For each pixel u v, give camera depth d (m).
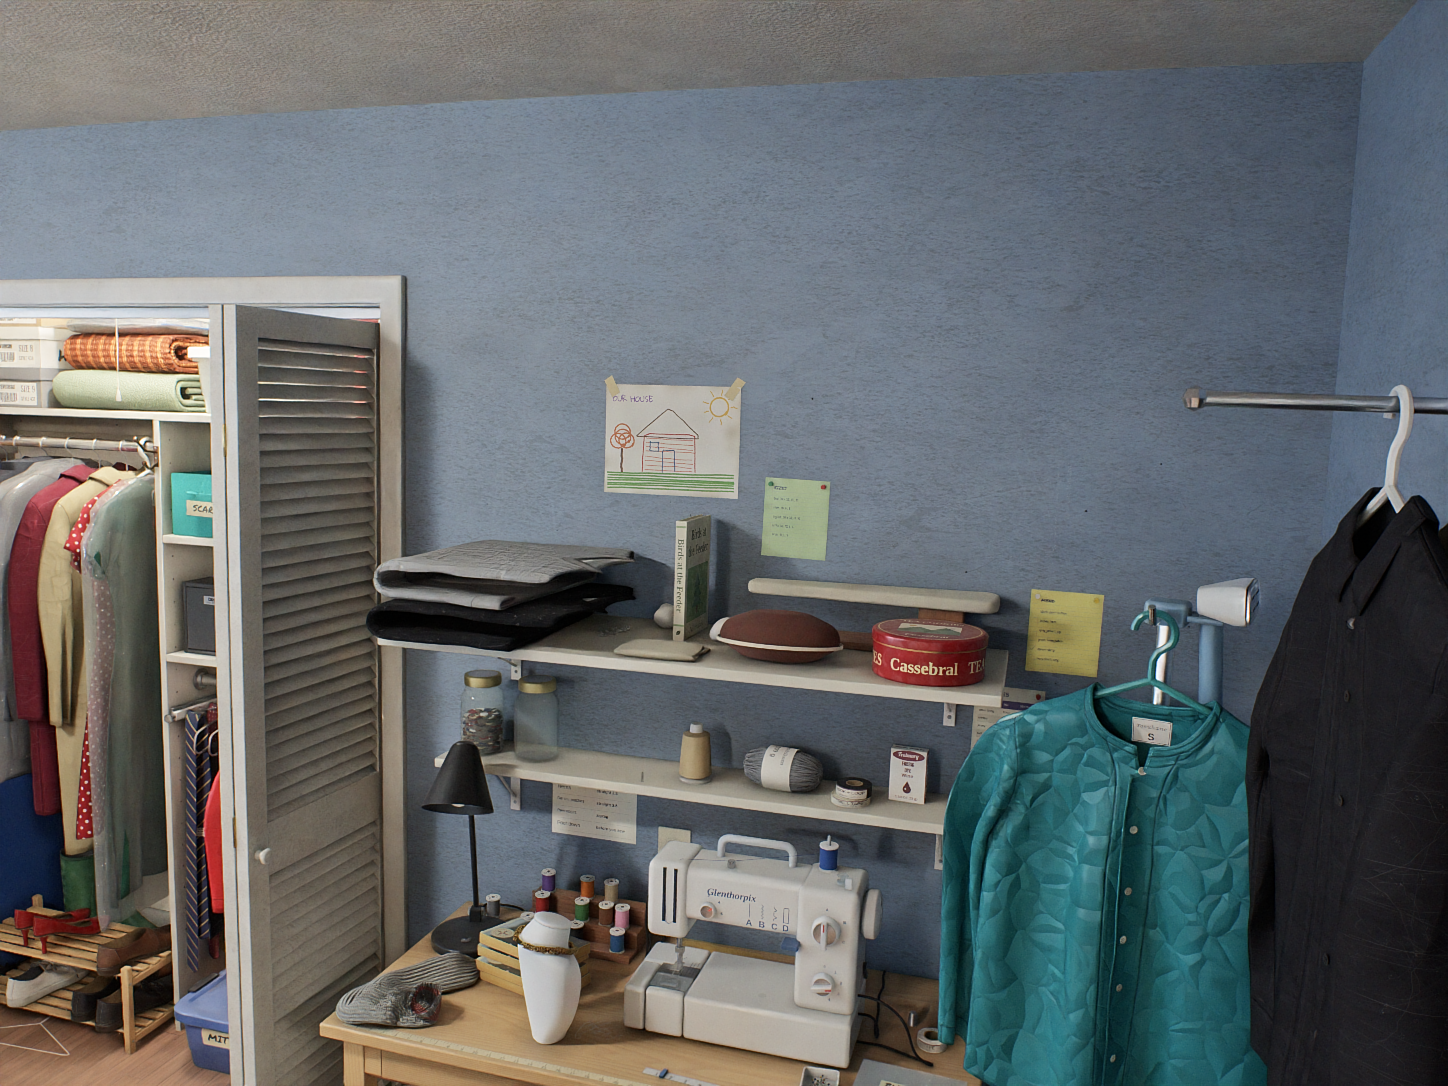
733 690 2.171
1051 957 1.554
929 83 1.946
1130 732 1.507
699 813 2.219
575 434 2.205
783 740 2.153
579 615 2.167
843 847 2.143
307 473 2.165
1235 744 1.400
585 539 2.223
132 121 2.415
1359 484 1.650
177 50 1.906
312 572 2.189
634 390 2.159
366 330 2.287
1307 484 1.847
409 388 2.297
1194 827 1.434
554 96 2.140
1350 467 1.704
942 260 1.973
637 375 2.155
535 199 2.174
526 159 2.170
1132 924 1.496
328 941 2.312
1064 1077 1.512
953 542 2.021
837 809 1.975
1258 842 1.295
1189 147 1.841
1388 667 0.963
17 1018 3.131
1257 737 1.280
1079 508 1.954
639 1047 1.845
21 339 3.130
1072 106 1.885
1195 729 1.460
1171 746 1.435
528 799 2.324
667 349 2.133
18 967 3.315
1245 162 1.820
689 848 1.939
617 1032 1.888
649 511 2.179
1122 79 1.858
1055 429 1.950
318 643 2.231
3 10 1.714
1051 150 1.902
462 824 2.375
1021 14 1.620
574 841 2.304
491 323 2.229
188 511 2.924
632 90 2.085
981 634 1.767
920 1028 1.930
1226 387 1.866
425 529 2.322
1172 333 1.880
